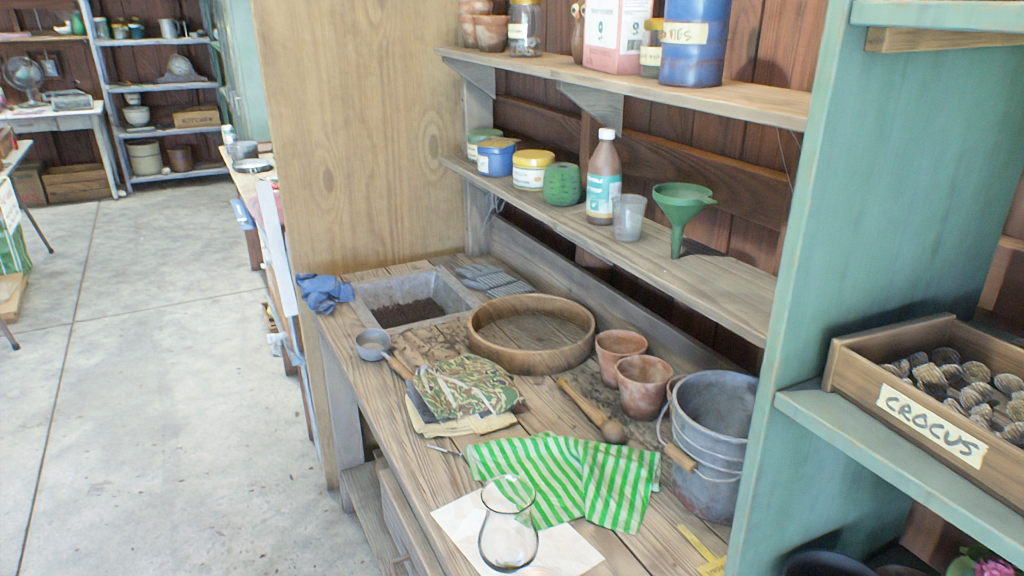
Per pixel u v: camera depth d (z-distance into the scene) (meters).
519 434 1.246
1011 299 0.819
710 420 1.147
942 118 0.630
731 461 0.968
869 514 0.888
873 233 0.647
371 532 1.900
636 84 1.043
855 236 0.635
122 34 5.540
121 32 5.530
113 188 5.517
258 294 3.840
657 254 1.179
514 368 1.431
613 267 1.686
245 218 3.498
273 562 2.035
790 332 0.644
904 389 0.579
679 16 0.972
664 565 0.960
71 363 3.126
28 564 2.028
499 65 1.440
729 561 0.781
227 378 3.005
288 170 1.850
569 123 1.654
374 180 1.979
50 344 3.295
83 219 5.108
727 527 1.029
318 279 1.769
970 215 0.721
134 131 5.613
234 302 3.741
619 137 1.479
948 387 0.630
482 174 1.683
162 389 2.921
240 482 2.367
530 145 1.956
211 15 5.989
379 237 2.055
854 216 0.622
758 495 0.732
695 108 0.928
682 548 0.990
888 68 0.566
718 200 1.240
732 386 1.120
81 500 2.283
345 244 2.011
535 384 1.403
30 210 5.318
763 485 0.729
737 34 1.179
